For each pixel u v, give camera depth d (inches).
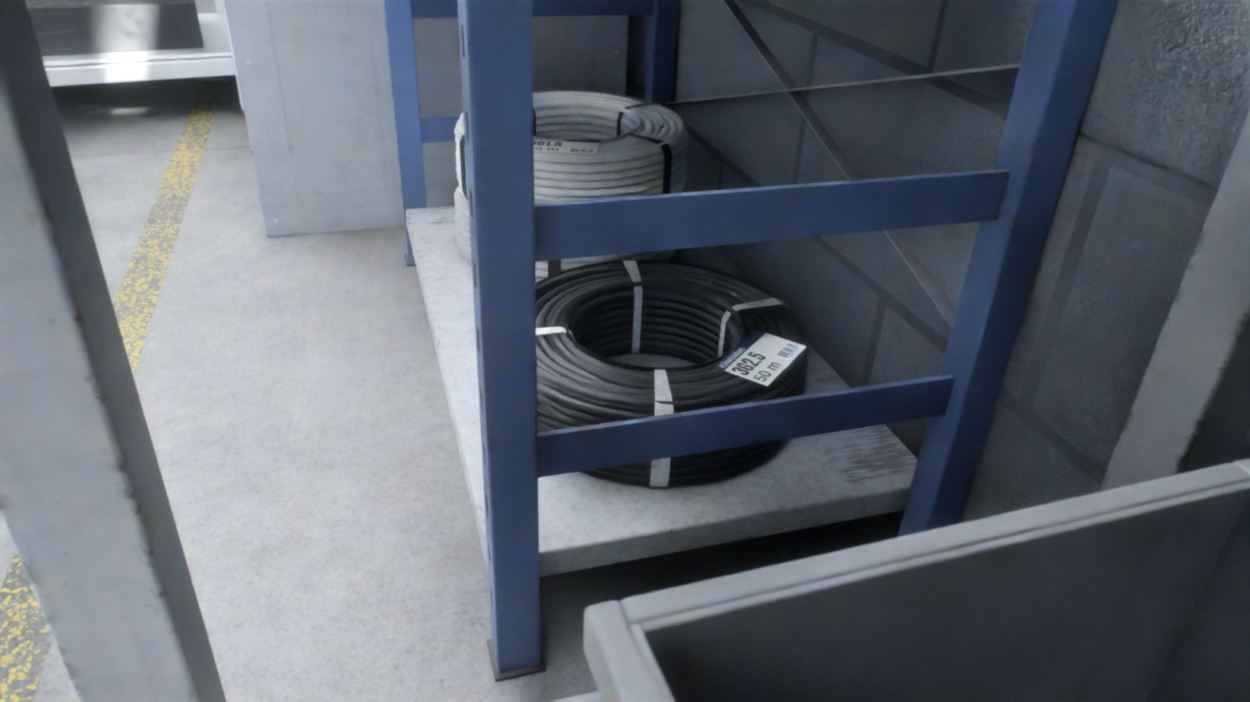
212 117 84.61
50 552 13.39
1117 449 22.30
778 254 46.10
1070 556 13.67
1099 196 25.84
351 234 62.42
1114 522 13.59
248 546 35.72
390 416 43.76
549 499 32.79
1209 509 14.29
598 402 32.12
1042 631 14.53
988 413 31.03
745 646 12.19
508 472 26.33
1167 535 14.28
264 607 33.02
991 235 27.99
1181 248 23.39
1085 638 15.10
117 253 58.45
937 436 31.96
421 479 39.70
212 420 42.95
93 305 12.49
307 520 37.15
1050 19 24.66
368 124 59.68
